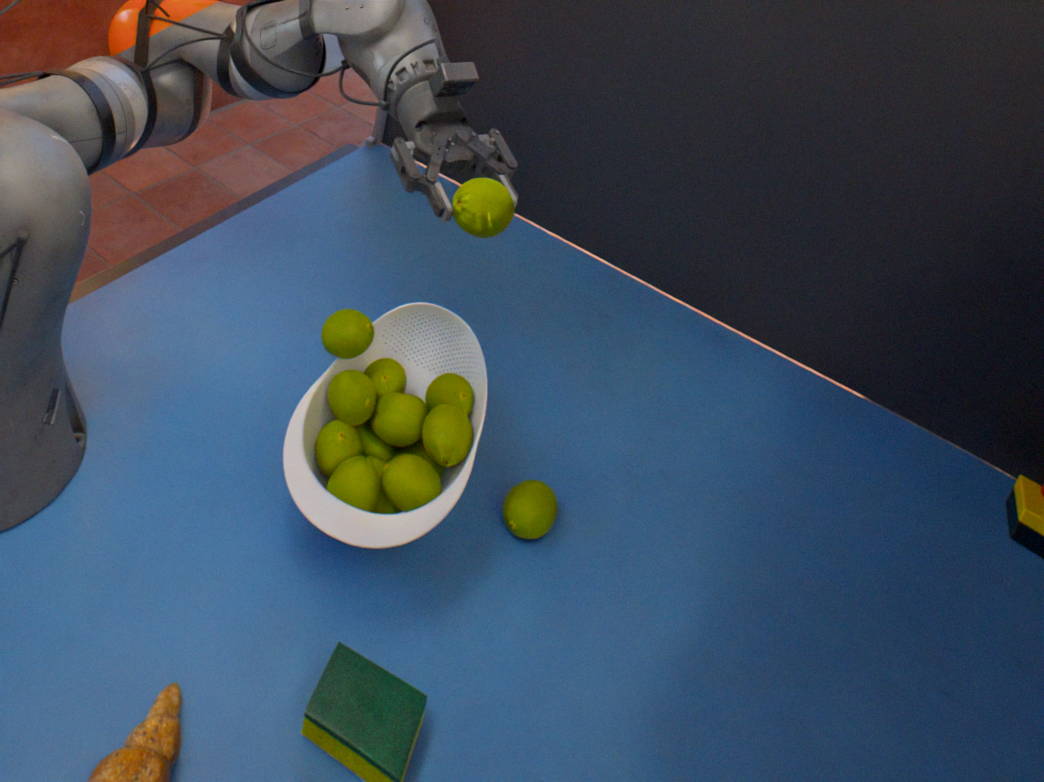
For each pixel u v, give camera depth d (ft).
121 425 3.551
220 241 4.784
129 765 2.375
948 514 3.874
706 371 4.484
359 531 2.893
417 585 3.123
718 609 3.236
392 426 3.374
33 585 2.887
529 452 3.788
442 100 3.166
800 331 4.632
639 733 2.802
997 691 3.245
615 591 3.232
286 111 12.356
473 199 2.875
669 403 4.219
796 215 4.536
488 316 4.587
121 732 2.561
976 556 3.709
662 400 4.230
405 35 3.396
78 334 3.975
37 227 2.737
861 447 4.153
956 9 3.945
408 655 2.885
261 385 3.880
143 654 2.749
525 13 5.253
